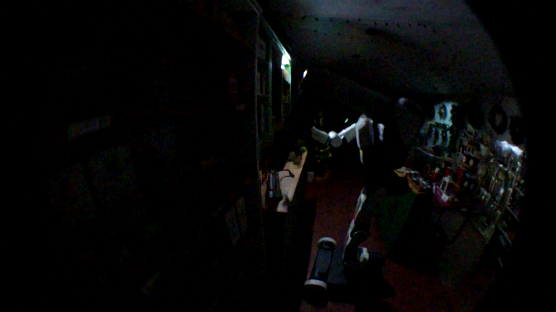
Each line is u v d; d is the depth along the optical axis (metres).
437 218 1.523
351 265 0.956
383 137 0.315
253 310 0.749
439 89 1.995
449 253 0.834
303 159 1.755
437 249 0.977
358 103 0.325
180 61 0.490
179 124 0.585
